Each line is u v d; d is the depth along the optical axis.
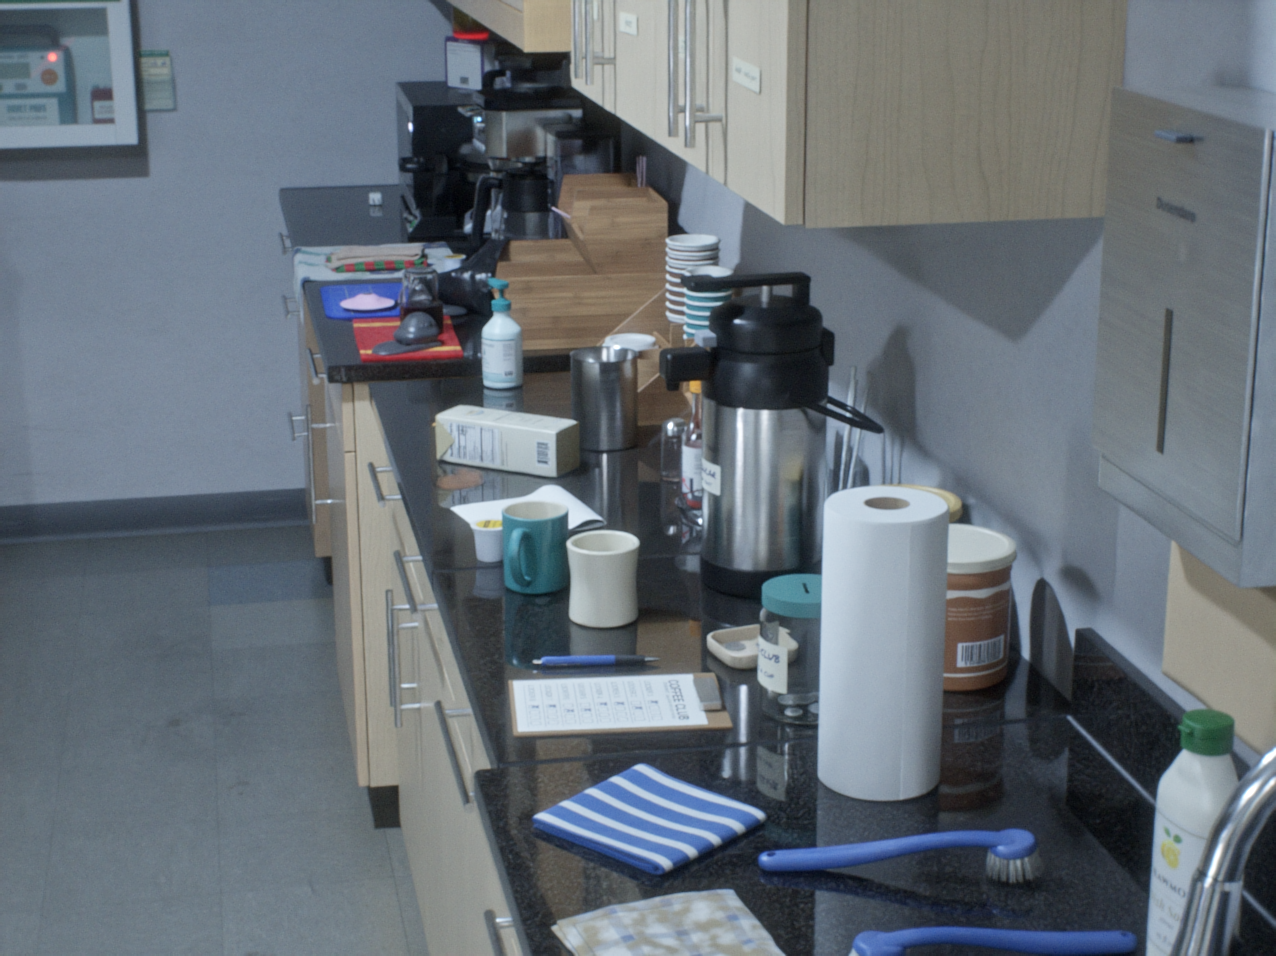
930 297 2.711
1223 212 1.656
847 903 1.894
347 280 4.510
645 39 2.668
